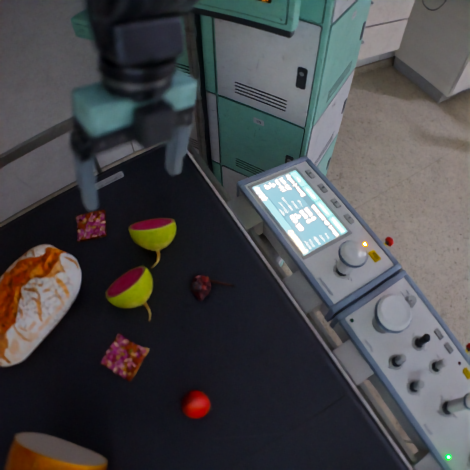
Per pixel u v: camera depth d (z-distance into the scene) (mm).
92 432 501
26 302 533
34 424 500
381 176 1861
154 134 313
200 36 830
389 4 1349
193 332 586
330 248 743
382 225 1715
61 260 583
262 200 791
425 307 688
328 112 1004
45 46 1154
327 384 544
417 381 579
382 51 1599
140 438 501
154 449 493
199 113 1038
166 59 280
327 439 500
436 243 1666
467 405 507
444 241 1671
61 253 595
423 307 687
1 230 684
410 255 1636
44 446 413
